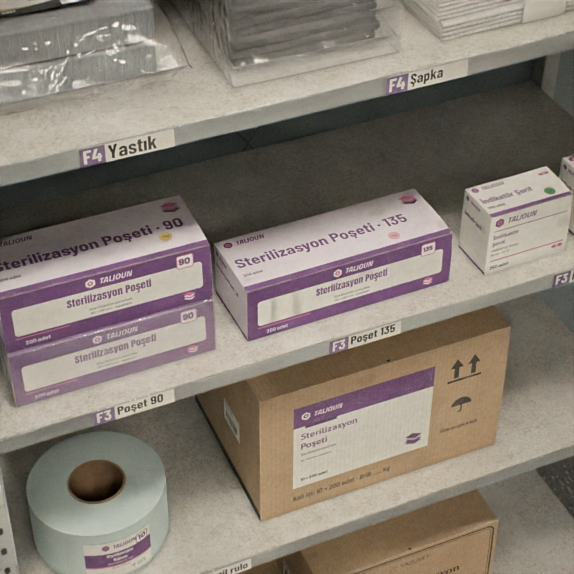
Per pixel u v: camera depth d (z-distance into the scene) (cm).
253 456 193.2
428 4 156.3
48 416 162.7
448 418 202.3
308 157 205.1
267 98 147.1
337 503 201.8
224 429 205.2
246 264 171.7
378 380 190.3
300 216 193.7
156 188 198.7
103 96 147.1
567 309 267.0
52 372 162.6
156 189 198.5
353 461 199.2
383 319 176.5
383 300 179.2
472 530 221.6
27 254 159.3
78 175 199.0
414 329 194.5
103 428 213.5
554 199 180.3
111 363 165.7
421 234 176.7
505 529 247.0
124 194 197.5
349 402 190.7
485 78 220.9
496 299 183.7
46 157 138.6
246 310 169.6
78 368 163.9
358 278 174.6
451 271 184.2
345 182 200.2
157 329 165.4
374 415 194.7
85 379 165.5
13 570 174.8
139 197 197.0
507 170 202.6
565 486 273.6
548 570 240.1
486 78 221.0
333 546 218.4
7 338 157.0
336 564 215.7
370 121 212.9
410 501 202.5
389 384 191.9
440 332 194.1
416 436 201.8
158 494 190.0
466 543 223.2
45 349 159.9
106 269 157.2
